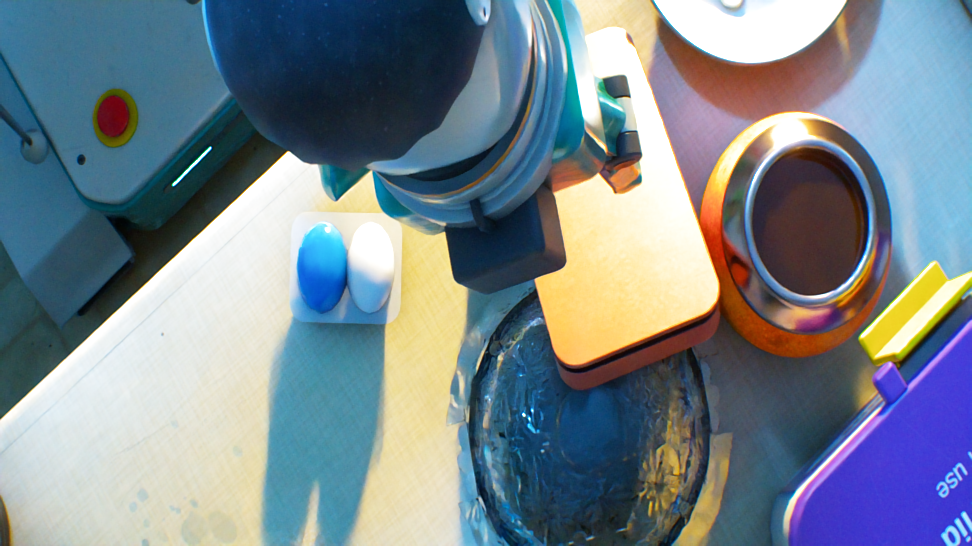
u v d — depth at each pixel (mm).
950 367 574
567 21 463
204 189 1678
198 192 1678
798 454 698
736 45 699
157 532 720
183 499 721
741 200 634
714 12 712
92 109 1469
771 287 626
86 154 1465
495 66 392
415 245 723
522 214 458
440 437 713
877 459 573
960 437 571
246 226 731
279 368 723
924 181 706
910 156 708
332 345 722
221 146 1542
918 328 578
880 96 712
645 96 686
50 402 731
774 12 709
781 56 691
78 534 723
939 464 571
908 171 707
